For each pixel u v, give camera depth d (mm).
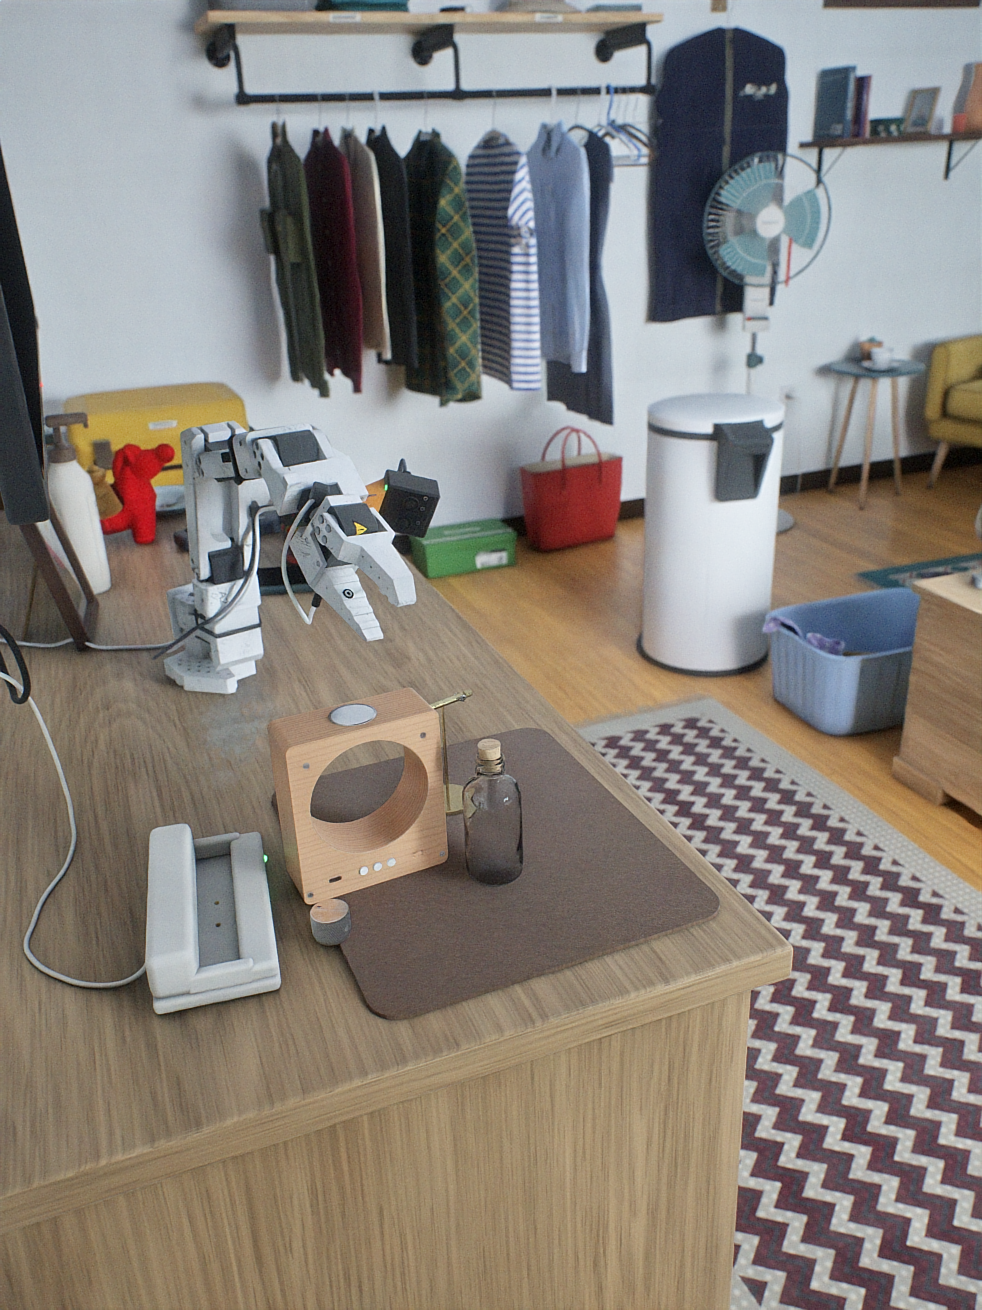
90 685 1077
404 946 691
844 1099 1622
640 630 3260
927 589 2224
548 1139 686
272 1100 586
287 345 3431
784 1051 1712
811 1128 1577
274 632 1182
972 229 4354
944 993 1815
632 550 3929
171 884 696
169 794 880
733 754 2559
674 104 3653
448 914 719
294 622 1206
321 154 3067
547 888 740
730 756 2551
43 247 3228
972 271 4427
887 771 2468
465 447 3926
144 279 3354
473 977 662
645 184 3807
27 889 770
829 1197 1473
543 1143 686
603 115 3669
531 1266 725
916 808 2326
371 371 3704
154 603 1278
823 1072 1670
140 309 3380
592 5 3529
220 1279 630
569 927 702
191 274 3395
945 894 2053
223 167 3319
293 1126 590
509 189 3195
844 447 4523
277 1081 598
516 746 922
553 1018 633
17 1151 564
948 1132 1562
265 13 2963
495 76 3501
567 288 3374
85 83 3118
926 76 4039
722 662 2934
